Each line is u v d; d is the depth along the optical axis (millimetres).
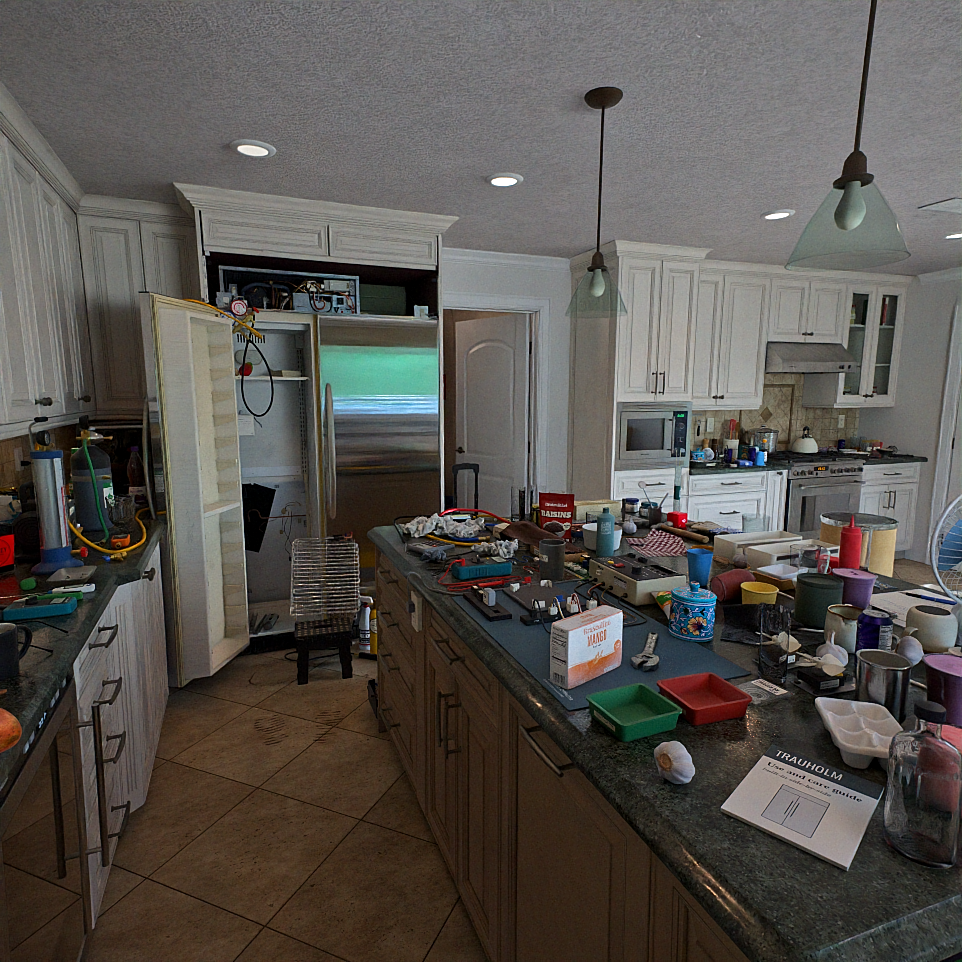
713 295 4753
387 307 3883
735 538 2185
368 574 3661
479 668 1531
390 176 2847
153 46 1821
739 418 5435
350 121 2279
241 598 3272
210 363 3099
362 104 2145
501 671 1316
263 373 3769
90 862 1639
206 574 2904
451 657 1722
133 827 2176
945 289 5227
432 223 3479
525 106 2153
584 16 1651
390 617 2458
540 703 1173
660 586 1674
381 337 3500
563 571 1901
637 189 3027
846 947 675
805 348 5086
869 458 5300
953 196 3230
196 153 2612
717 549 2137
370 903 1849
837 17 1680
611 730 1050
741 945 698
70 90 2102
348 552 3512
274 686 3163
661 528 2573
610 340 4244
